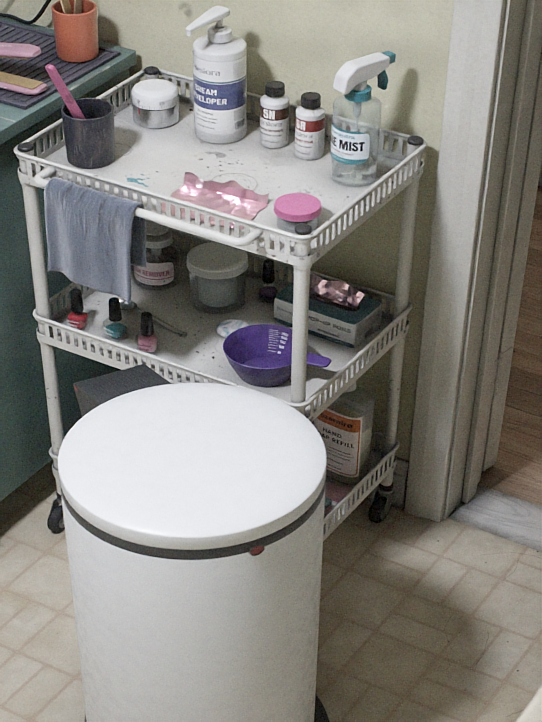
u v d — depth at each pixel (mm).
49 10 2473
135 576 1958
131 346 2420
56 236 2198
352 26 2219
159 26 2386
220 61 2224
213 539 1899
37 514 2740
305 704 2252
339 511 2566
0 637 2516
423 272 2428
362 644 2513
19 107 2267
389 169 2267
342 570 2641
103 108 2252
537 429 2936
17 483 2645
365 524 2729
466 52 2135
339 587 2610
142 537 1904
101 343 2425
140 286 2545
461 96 2181
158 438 2018
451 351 2481
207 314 2487
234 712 2138
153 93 2318
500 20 2090
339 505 2511
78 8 2350
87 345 2385
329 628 2539
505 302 2564
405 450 2684
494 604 2584
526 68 2187
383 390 2623
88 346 2385
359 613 2565
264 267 2477
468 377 2539
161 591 1964
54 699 2418
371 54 2143
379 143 2287
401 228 2335
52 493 2783
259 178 2244
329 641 2517
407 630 2537
